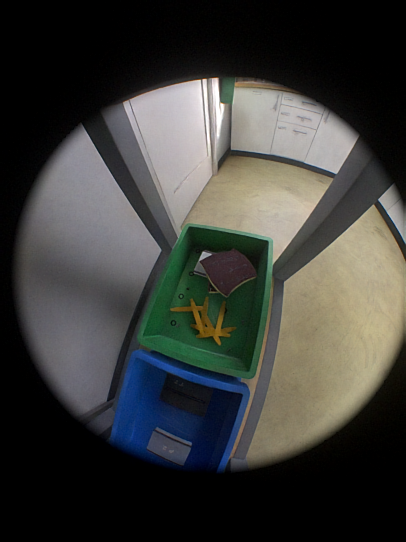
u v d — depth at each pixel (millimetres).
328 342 491
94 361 314
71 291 240
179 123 449
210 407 268
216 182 1099
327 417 325
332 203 156
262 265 388
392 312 487
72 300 245
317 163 1134
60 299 211
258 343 252
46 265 171
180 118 436
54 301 196
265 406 400
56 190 151
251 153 1376
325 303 578
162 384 298
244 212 886
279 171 1223
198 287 425
